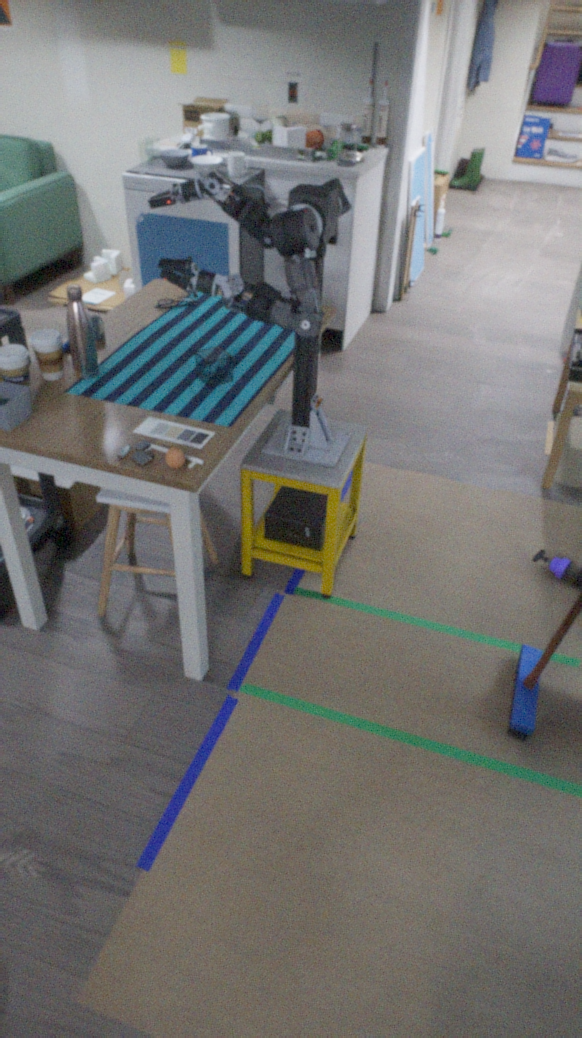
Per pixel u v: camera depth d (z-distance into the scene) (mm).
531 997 1533
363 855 1765
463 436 3320
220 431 1861
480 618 2408
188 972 1553
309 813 1847
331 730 2046
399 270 4506
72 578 2509
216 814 1838
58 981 1534
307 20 3716
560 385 3451
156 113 4238
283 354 2224
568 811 1870
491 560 2641
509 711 2114
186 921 1634
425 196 5240
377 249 4229
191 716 2072
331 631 2344
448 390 3668
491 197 6642
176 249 3631
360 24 3649
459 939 1620
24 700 2100
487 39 6369
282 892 1690
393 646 2301
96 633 2312
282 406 3495
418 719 2083
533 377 3807
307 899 1679
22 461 1902
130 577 2521
